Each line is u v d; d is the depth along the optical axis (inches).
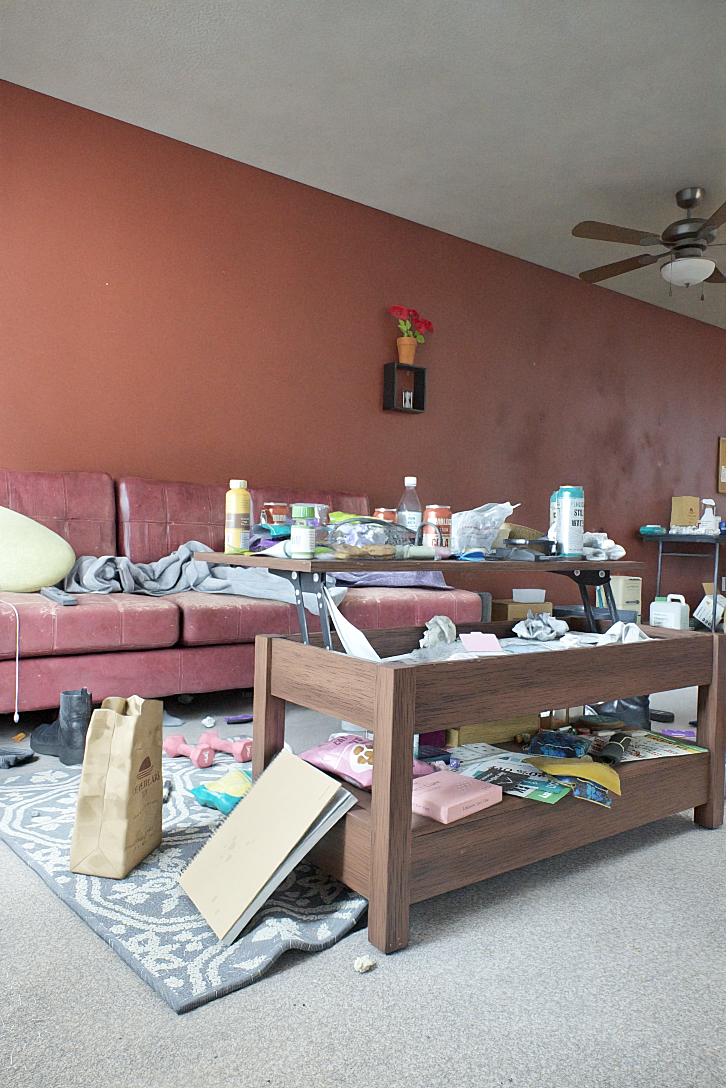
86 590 104.45
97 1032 40.48
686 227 149.29
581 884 59.53
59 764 85.89
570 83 117.88
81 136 128.30
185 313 139.85
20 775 80.32
